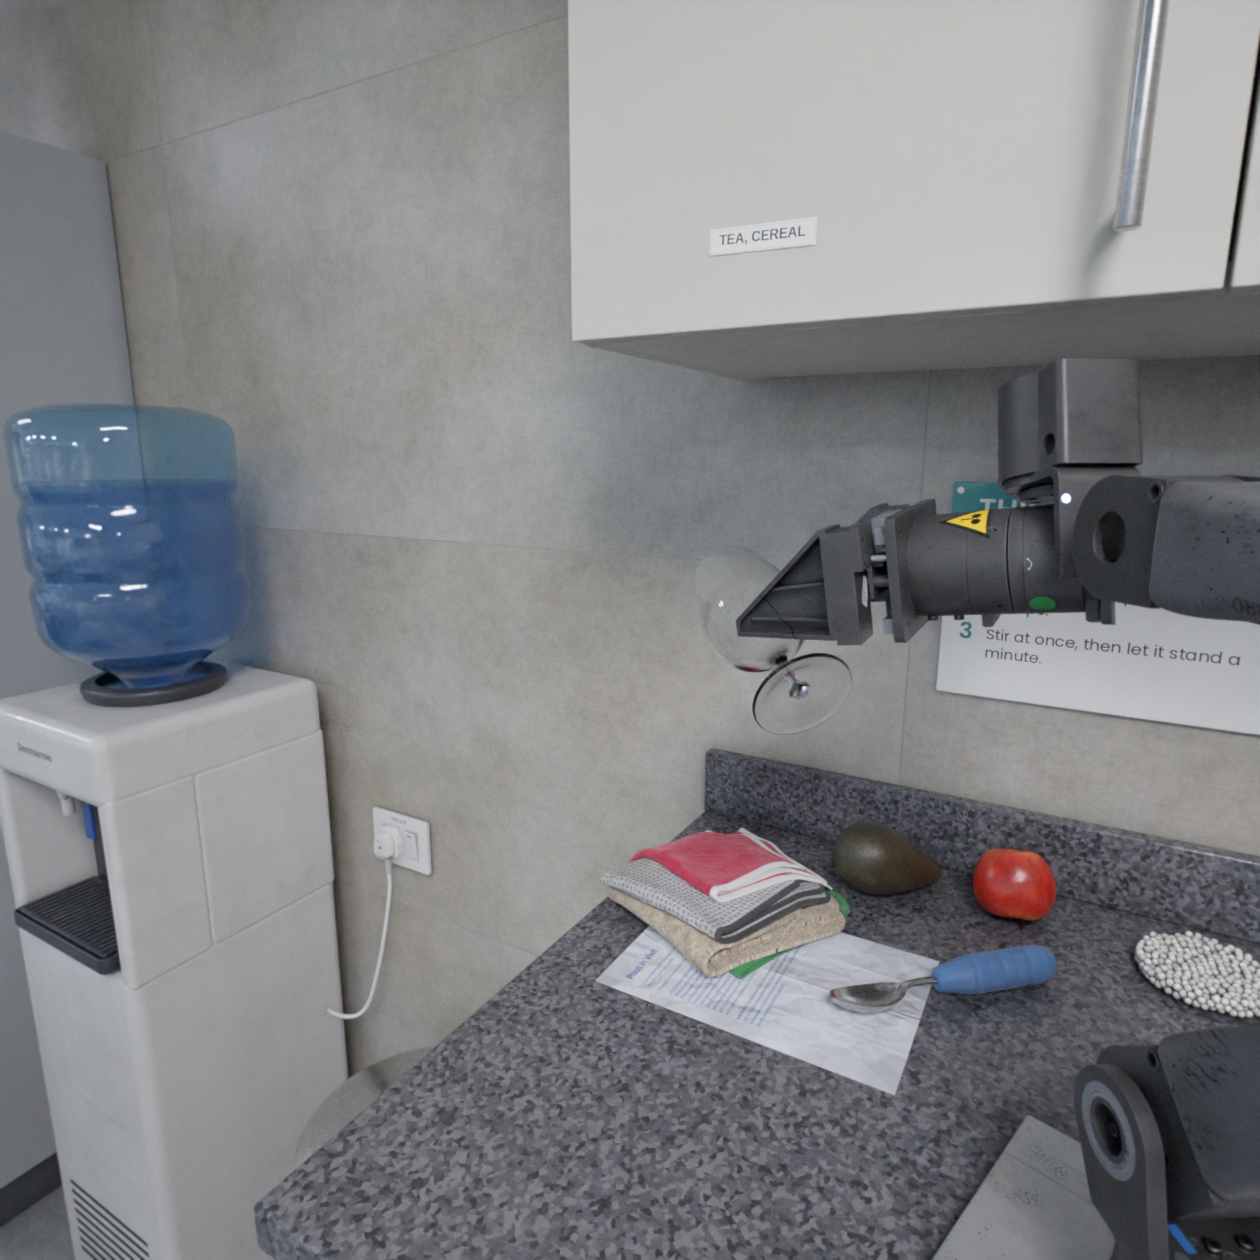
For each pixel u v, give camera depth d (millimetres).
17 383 1277
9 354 1263
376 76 1042
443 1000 1302
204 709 1095
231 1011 1170
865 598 470
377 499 1176
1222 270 403
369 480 1178
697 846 790
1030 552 435
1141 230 416
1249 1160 289
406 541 1162
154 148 1287
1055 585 432
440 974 1294
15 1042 1375
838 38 471
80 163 1320
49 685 1362
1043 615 757
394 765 1260
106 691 1094
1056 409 418
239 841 1151
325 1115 1009
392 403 1128
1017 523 444
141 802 1023
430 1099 531
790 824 912
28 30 1399
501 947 1212
